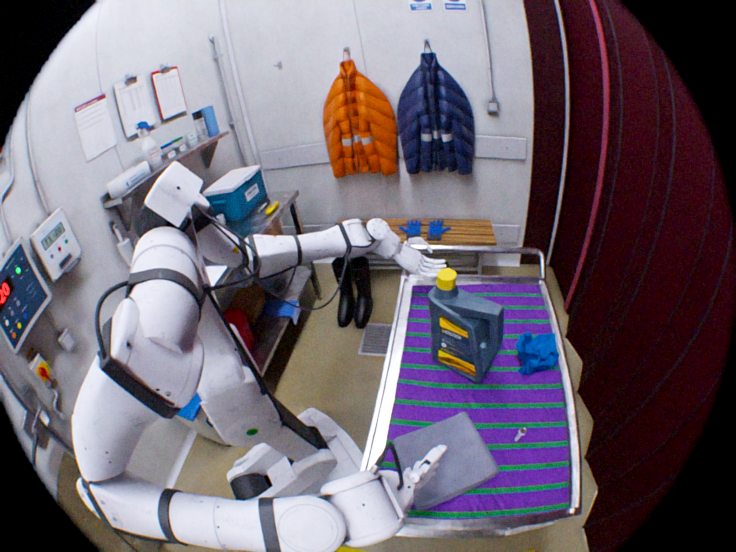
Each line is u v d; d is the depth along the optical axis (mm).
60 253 771
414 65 1635
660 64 358
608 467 853
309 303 2423
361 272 2043
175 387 257
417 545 979
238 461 1013
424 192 2220
